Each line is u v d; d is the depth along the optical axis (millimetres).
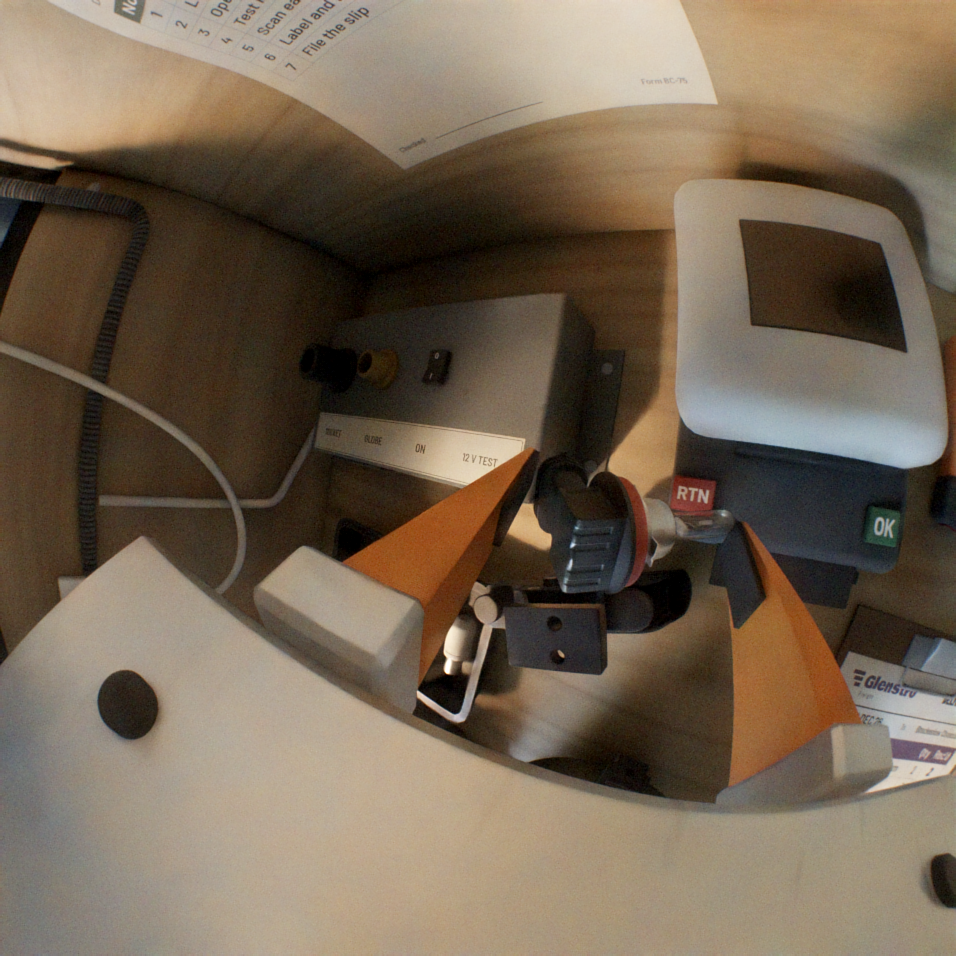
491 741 283
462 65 107
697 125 110
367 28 75
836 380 85
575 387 231
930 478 108
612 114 125
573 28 70
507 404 217
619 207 208
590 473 249
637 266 231
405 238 308
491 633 256
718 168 135
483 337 229
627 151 151
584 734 237
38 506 161
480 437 227
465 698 265
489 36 84
